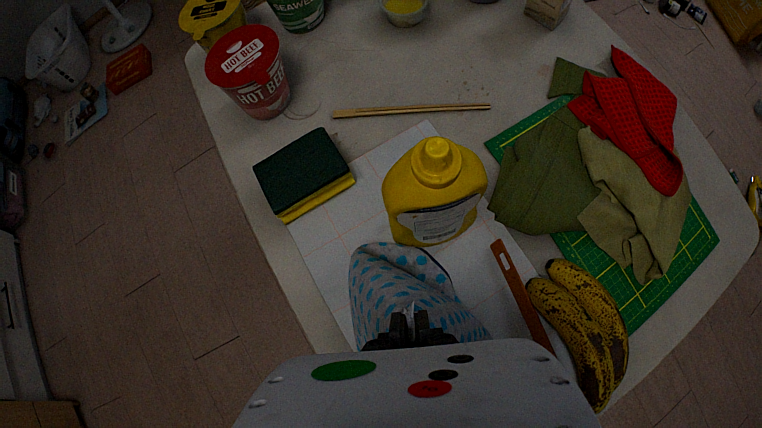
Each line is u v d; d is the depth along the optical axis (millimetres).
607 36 546
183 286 1238
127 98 1556
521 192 449
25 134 1618
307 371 125
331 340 446
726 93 1245
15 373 974
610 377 342
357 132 531
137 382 1137
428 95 539
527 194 448
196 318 1197
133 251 1302
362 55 574
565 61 531
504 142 501
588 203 440
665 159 448
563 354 407
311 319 457
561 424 73
